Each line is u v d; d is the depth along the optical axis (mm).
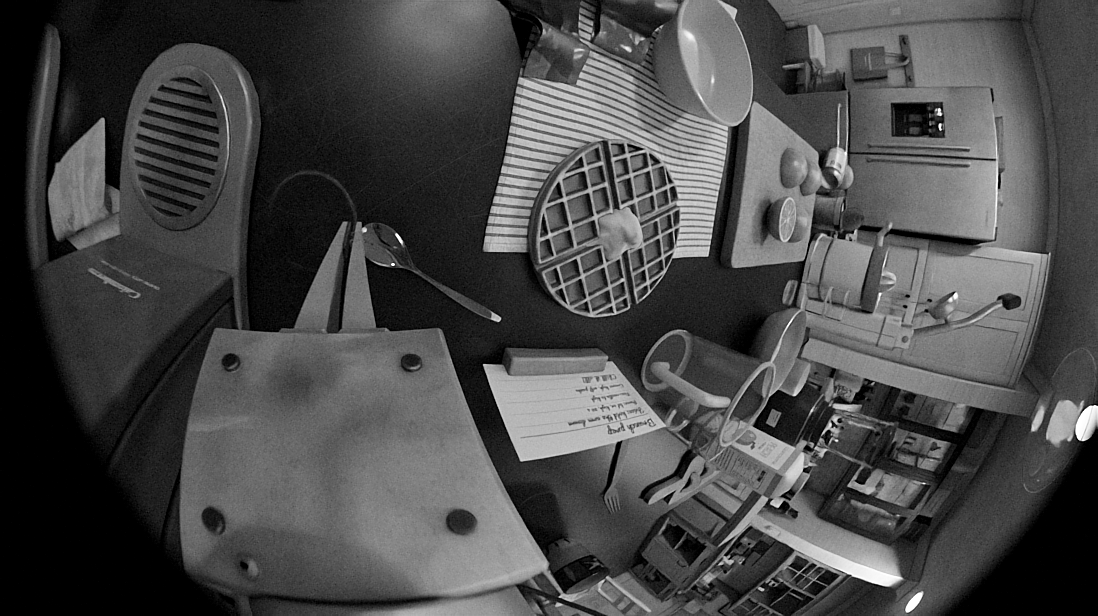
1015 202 840
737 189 427
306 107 169
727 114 342
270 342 55
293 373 52
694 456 468
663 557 1876
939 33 1411
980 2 886
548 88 272
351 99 187
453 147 234
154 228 78
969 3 989
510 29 250
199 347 69
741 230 424
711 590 1310
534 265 265
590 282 296
